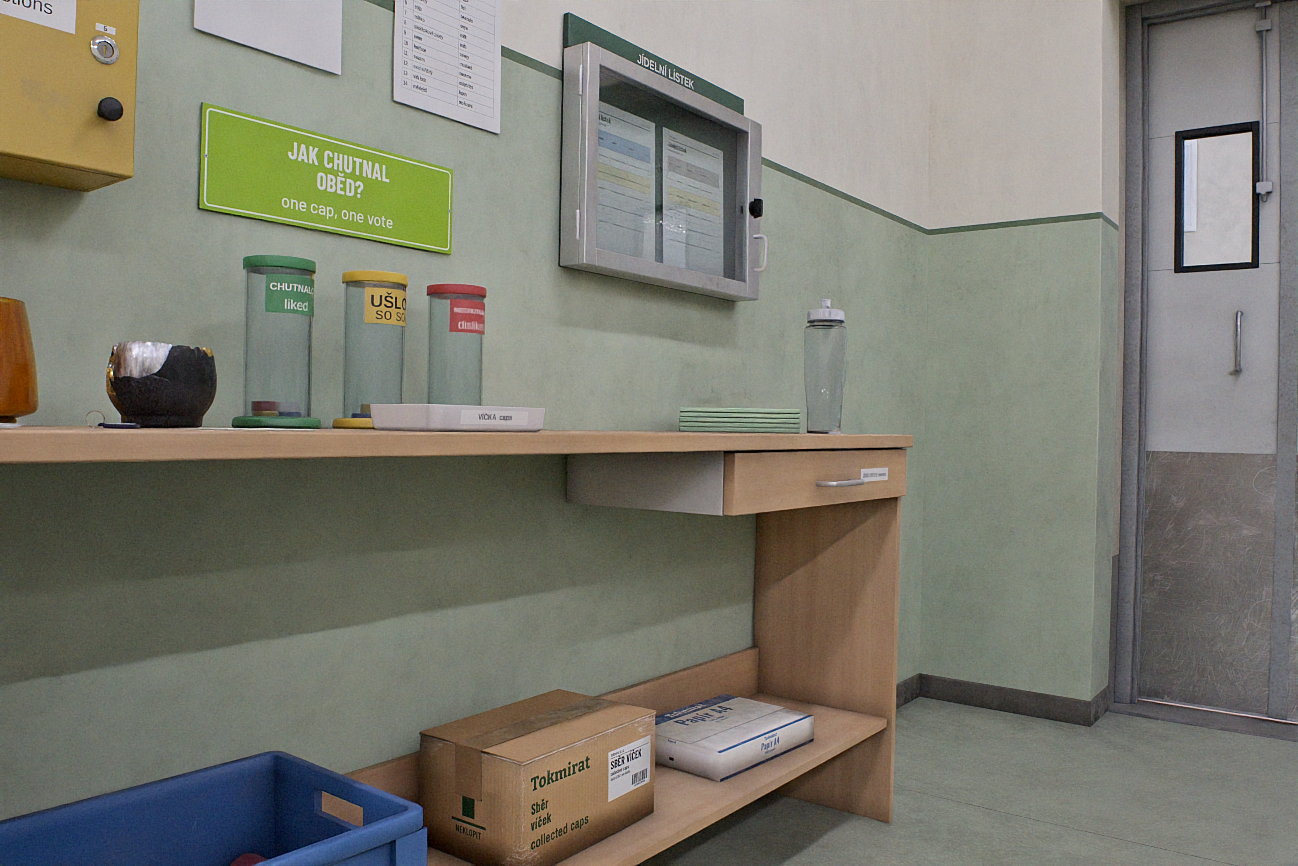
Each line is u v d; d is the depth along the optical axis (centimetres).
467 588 154.9
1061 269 275.1
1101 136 268.4
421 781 137.4
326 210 132.5
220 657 122.2
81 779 108.9
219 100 120.4
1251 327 276.8
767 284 224.8
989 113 287.3
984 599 288.3
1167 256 290.2
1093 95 269.5
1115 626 292.9
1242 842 191.5
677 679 196.4
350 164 135.4
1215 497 282.3
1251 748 250.1
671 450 135.9
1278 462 272.1
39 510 105.1
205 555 120.5
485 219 156.2
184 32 116.6
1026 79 280.7
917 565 297.4
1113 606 290.0
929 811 208.5
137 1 100.9
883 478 192.8
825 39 244.9
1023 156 281.4
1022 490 281.8
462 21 151.0
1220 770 233.6
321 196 131.9
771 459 158.8
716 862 182.7
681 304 198.5
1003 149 284.9
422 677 148.0
